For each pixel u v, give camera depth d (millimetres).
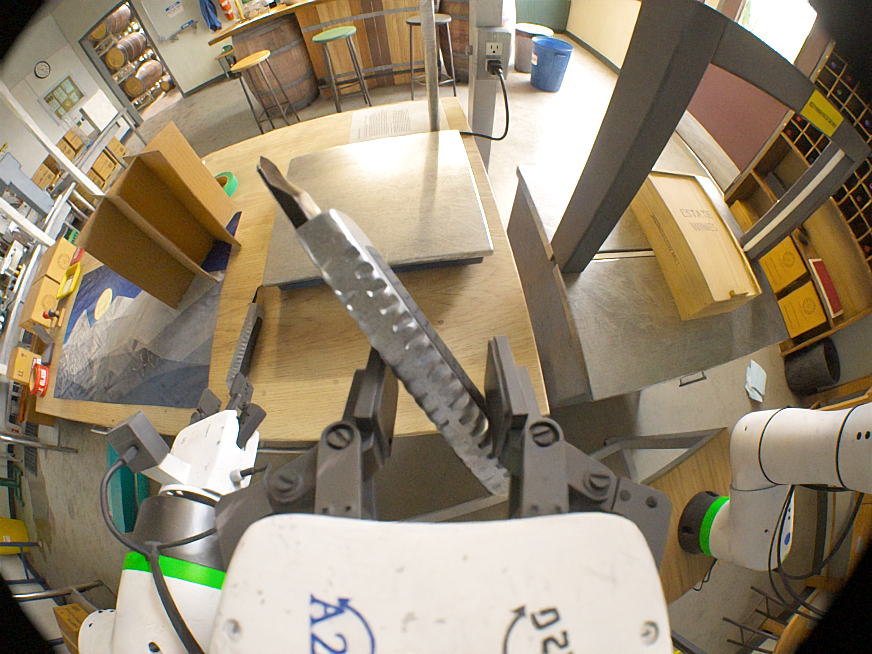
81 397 414
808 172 264
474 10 400
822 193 241
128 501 899
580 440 1097
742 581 622
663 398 1115
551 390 686
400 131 607
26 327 748
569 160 1719
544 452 74
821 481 113
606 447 955
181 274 463
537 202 623
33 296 755
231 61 2823
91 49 1523
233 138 2226
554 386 664
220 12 2194
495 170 1701
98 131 1352
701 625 584
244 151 655
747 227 1276
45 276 799
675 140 1846
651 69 184
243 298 466
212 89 3114
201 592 108
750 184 1193
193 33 2311
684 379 1132
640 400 1127
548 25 2829
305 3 1290
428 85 427
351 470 73
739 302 427
